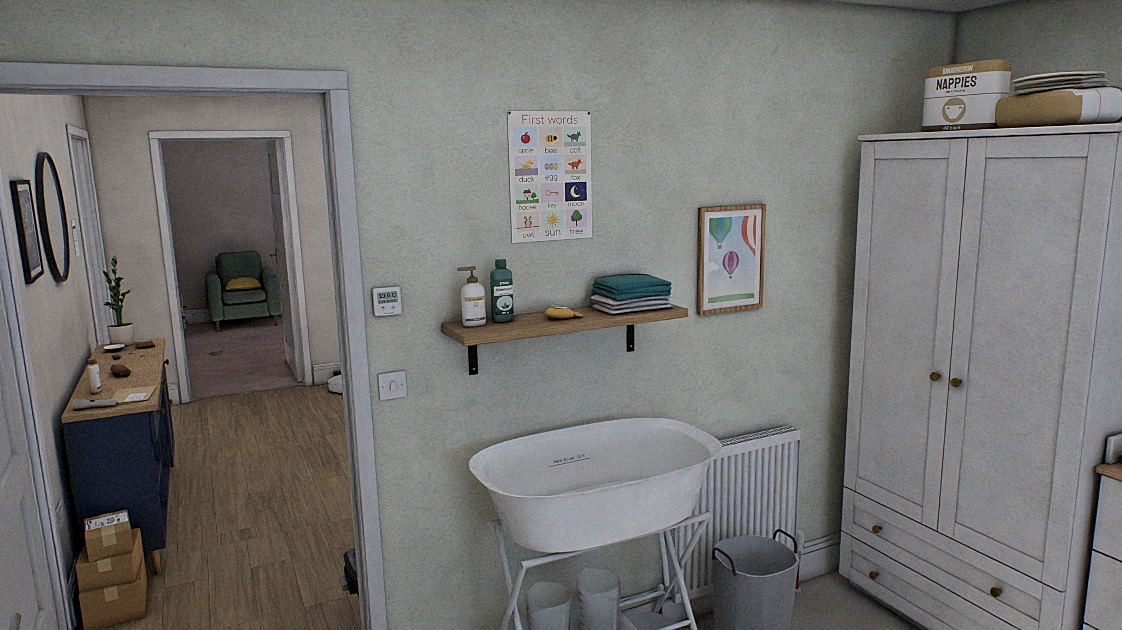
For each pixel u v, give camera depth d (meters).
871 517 3.071
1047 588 2.430
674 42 2.639
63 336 3.674
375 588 2.474
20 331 2.814
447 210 2.386
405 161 2.304
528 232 2.515
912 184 2.735
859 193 2.948
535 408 2.638
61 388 3.480
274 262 9.325
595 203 2.608
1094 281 2.207
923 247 2.721
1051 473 2.386
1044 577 2.435
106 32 1.925
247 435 5.282
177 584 3.421
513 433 2.616
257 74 2.077
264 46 2.086
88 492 3.289
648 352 2.805
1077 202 2.232
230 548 3.732
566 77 2.486
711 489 2.923
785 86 2.878
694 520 2.443
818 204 3.045
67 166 4.400
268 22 2.081
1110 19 2.684
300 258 6.228
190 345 7.964
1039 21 2.904
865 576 3.125
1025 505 2.474
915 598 2.914
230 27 2.043
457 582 2.617
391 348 2.380
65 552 3.168
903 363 2.851
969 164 2.521
